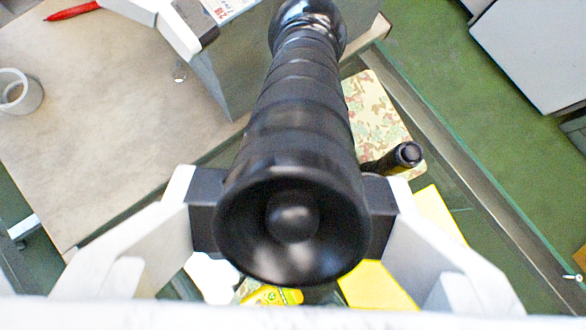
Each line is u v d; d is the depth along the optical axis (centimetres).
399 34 148.9
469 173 45.3
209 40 12.9
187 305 5.3
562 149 142.8
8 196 126.8
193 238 8.9
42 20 44.6
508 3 124.1
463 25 151.5
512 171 139.7
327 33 19.3
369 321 5.2
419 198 43.2
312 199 7.4
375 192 9.0
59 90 43.5
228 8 32.4
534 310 129.5
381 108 44.3
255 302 36.6
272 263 7.9
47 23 45.2
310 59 13.0
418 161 30.0
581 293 43.0
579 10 106.7
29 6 12.2
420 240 7.9
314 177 6.3
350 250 7.4
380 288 40.6
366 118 43.9
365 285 40.6
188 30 12.4
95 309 5.1
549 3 112.7
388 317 5.3
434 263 7.7
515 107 145.3
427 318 5.4
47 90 43.4
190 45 12.5
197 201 8.3
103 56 44.7
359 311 5.4
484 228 134.5
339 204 7.1
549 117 145.2
